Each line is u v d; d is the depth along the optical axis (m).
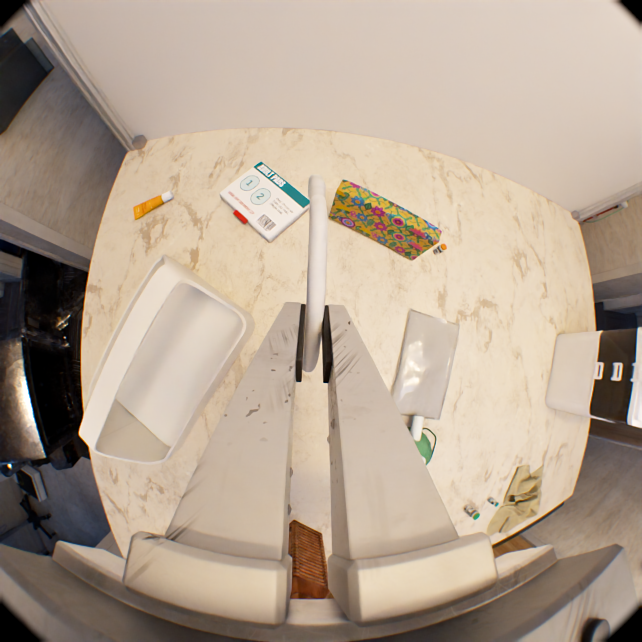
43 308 0.742
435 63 0.253
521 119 0.311
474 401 0.437
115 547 0.411
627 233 0.574
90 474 0.946
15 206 0.334
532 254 0.504
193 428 0.373
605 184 0.357
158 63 0.224
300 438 0.393
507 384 0.451
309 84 0.336
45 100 0.267
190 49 0.217
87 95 0.204
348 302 0.429
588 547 0.266
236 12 0.167
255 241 0.422
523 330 0.472
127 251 0.390
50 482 0.846
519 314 0.475
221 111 0.386
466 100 0.318
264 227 0.406
